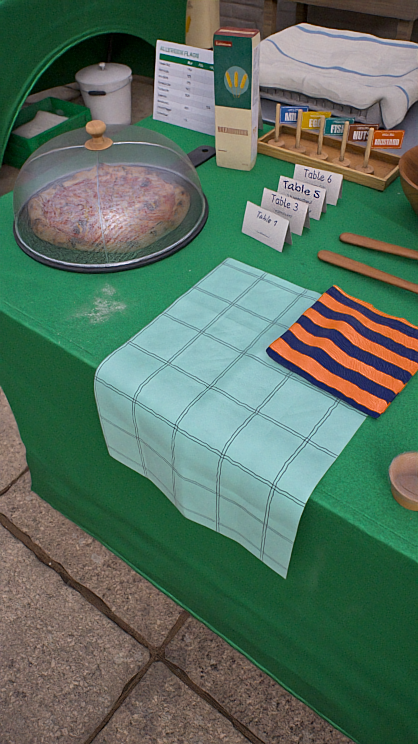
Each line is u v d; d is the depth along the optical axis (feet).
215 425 2.229
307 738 3.567
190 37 10.206
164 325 2.650
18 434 5.311
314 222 3.199
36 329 2.679
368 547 1.970
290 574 2.617
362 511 1.964
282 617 3.043
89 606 4.190
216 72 3.253
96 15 7.896
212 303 2.740
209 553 3.146
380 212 3.242
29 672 3.896
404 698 2.660
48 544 4.539
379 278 2.766
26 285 2.912
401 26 7.581
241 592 3.203
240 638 3.598
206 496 2.410
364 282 2.817
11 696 3.798
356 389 2.282
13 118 7.628
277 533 2.218
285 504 2.068
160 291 2.834
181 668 3.884
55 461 4.068
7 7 6.809
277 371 2.421
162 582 3.936
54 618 4.140
